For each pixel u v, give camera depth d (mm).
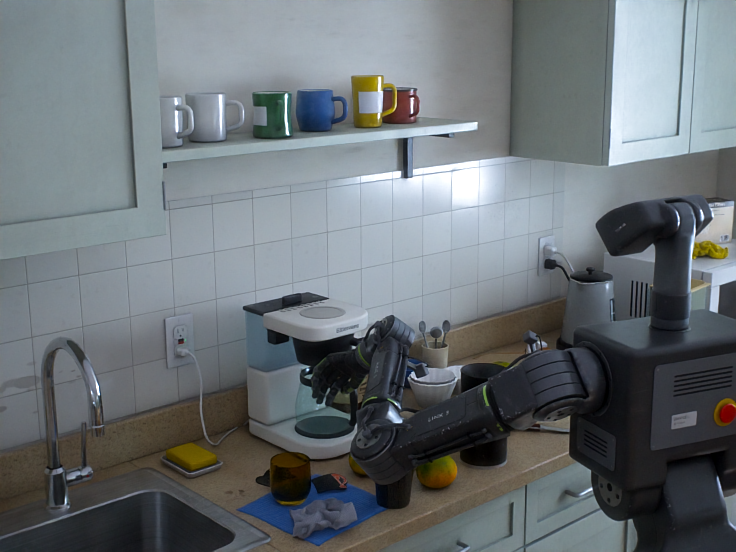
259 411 2328
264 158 2385
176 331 2289
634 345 1657
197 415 2338
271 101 2169
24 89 1650
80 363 1829
